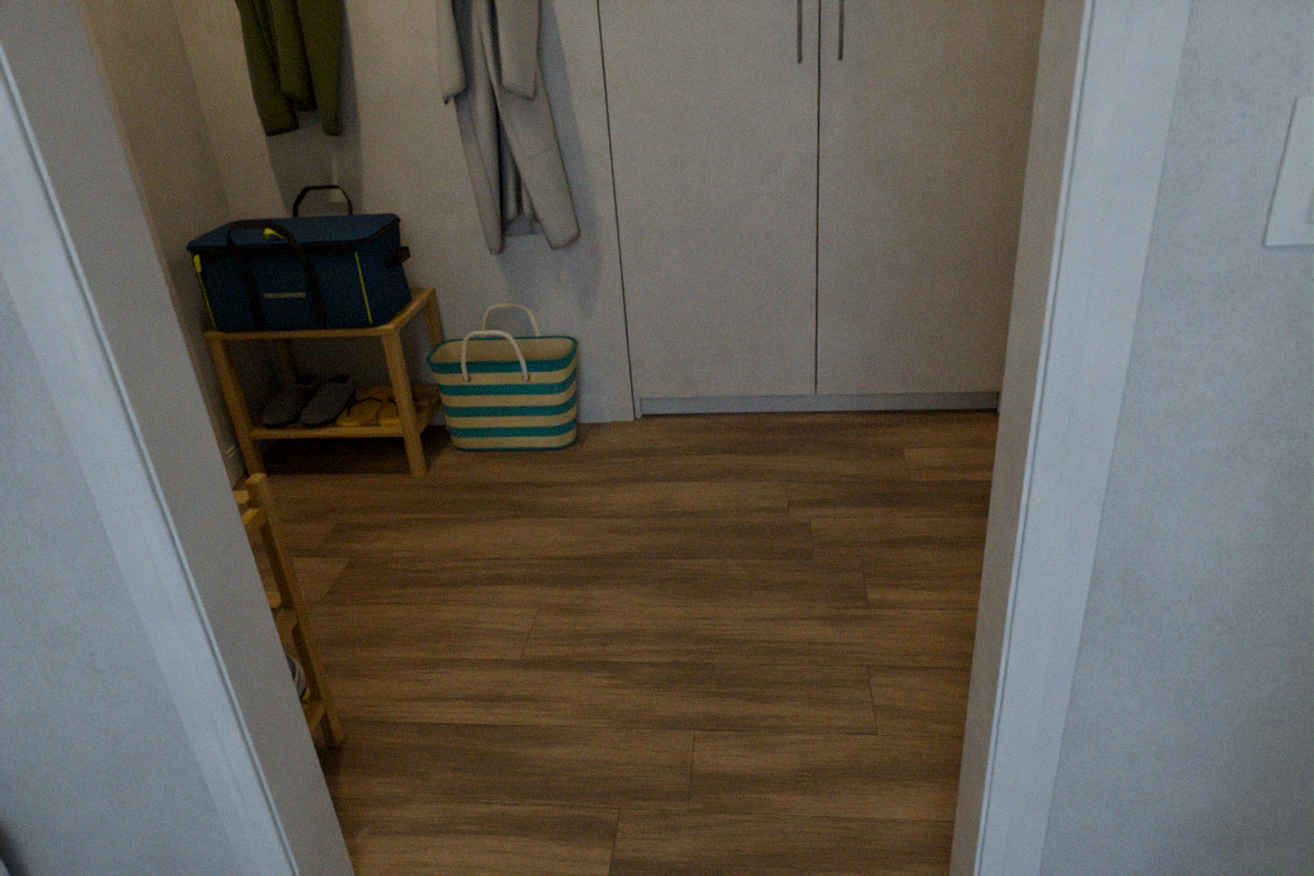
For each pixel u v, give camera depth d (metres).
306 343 2.830
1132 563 0.900
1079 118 0.717
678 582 2.070
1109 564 0.903
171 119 2.403
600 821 1.501
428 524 2.367
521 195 2.527
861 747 1.603
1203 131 0.718
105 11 2.169
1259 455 0.835
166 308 0.996
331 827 1.348
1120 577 0.909
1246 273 0.764
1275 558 0.881
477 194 2.431
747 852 1.429
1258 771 1.001
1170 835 1.057
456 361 2.747
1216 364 0.801
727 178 2.466
